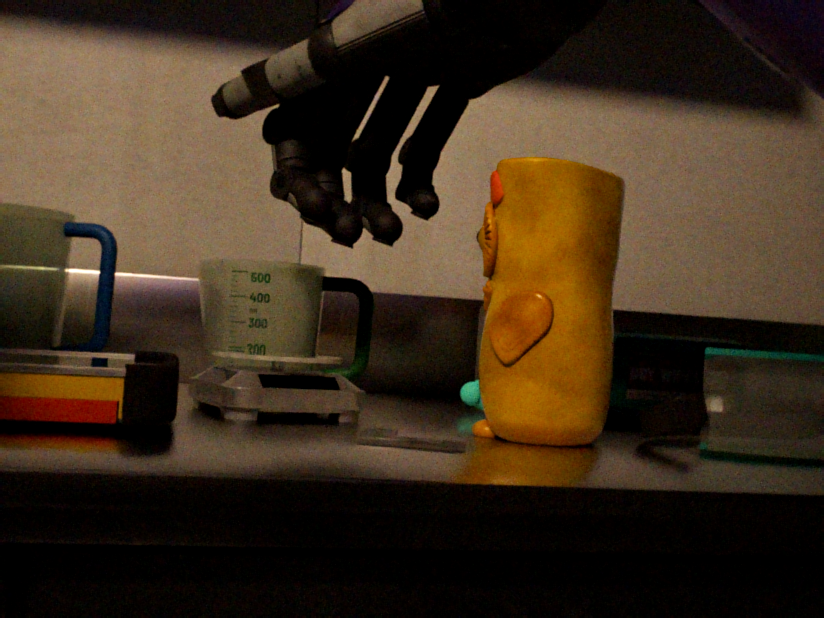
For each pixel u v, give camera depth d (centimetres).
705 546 48.3
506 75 73.6
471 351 106.1
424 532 45.3
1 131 98.5
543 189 62.4
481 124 109.2
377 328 104.0
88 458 45.6
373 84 76.2
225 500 43.4
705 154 115.0
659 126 113.8
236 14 103.7
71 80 100.0
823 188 118.2
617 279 112.3
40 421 58.8
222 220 103.0
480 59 73.0
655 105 113.7
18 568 44.4
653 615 49.0
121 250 100.7
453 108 78.4
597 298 64.0
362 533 44.7
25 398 53.4
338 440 59.1
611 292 65.7
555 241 62.6
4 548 42.9
